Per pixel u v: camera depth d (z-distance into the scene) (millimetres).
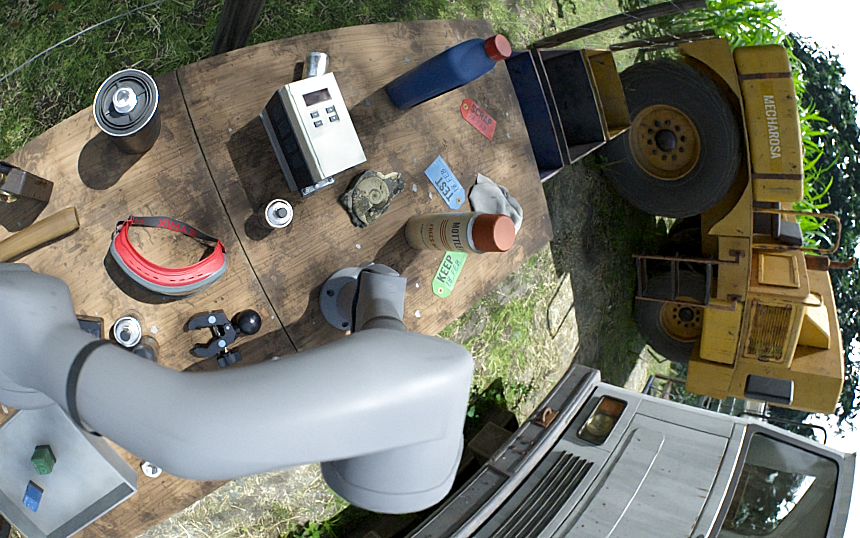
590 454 1394
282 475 1354
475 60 454
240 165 462
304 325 542
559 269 2534
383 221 617
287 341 526
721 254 2143
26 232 253
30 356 88
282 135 436
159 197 394
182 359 425
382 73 588
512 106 809
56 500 256
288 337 529
